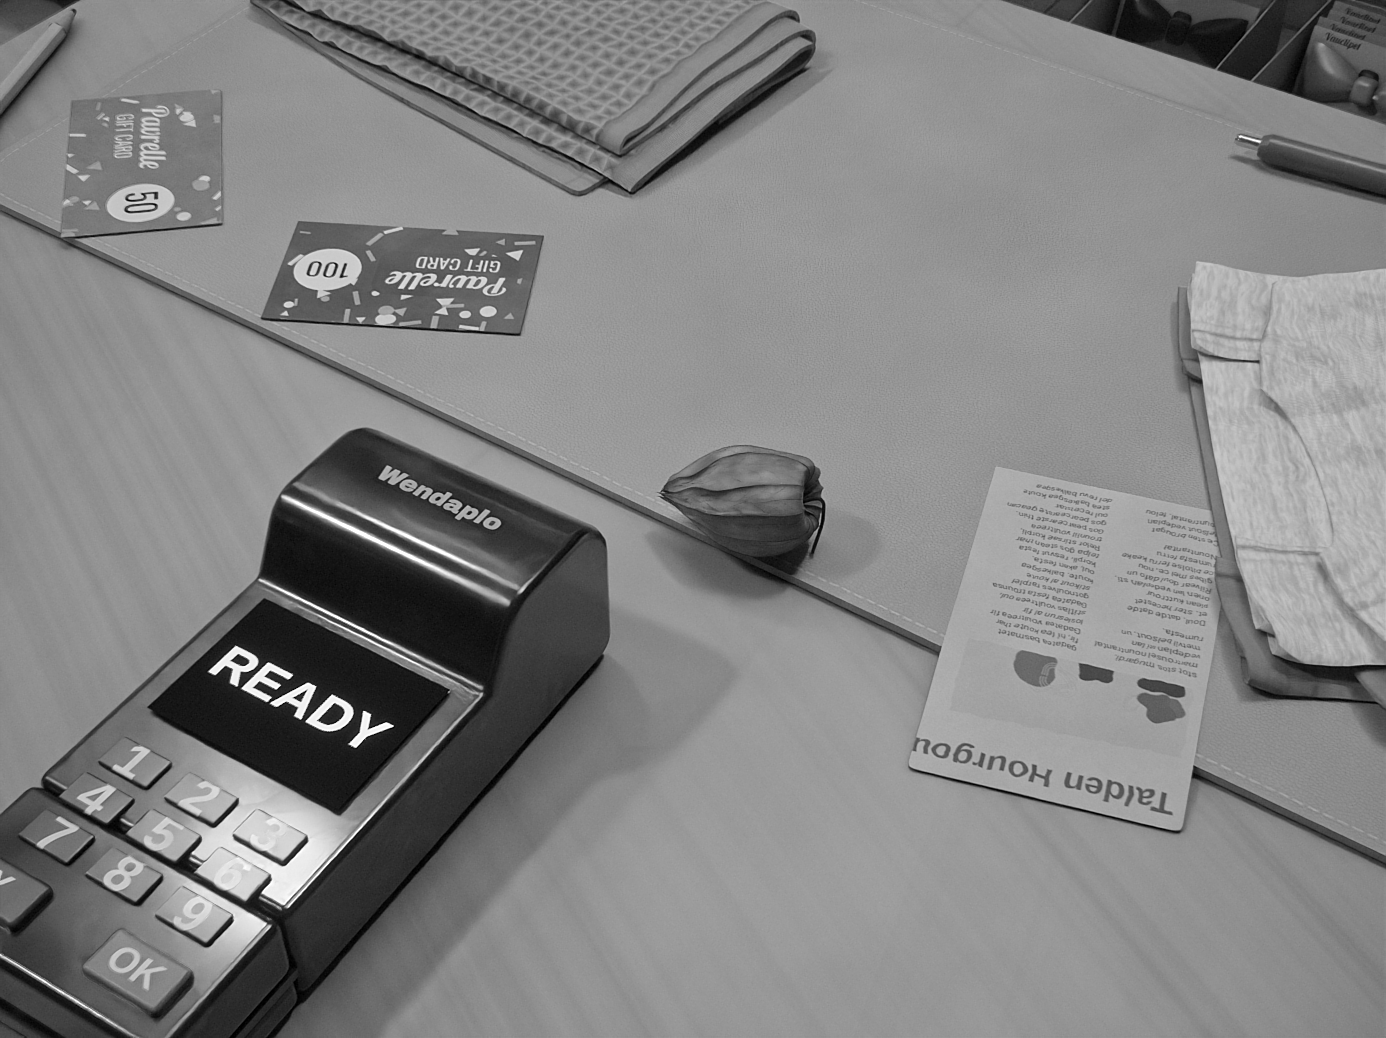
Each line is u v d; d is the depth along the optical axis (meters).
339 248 0.689
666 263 0.687
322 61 0.776
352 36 0.773
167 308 0.672
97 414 0.634
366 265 0.682
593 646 0.551
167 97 0.754
